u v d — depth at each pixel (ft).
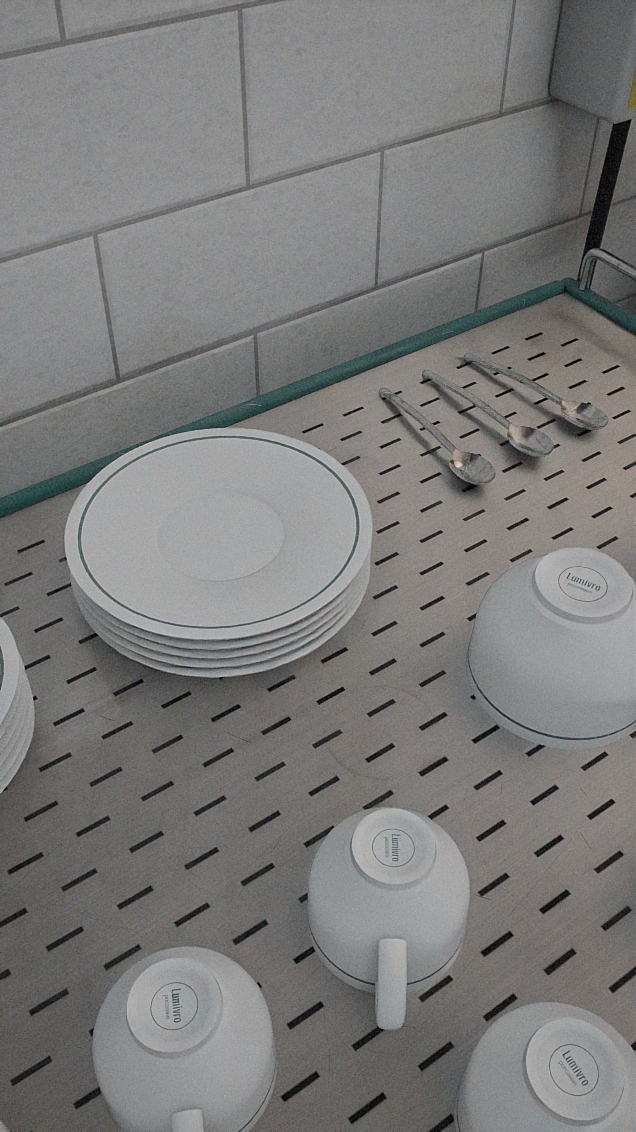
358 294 2.307
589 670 1.378
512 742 1.468
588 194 2.562
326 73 1.910
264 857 1.337
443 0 1.962
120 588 1.508
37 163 1.692
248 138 1.898
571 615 1.375
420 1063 1.153
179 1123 0.993
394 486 1.867
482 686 1.493
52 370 1.955
